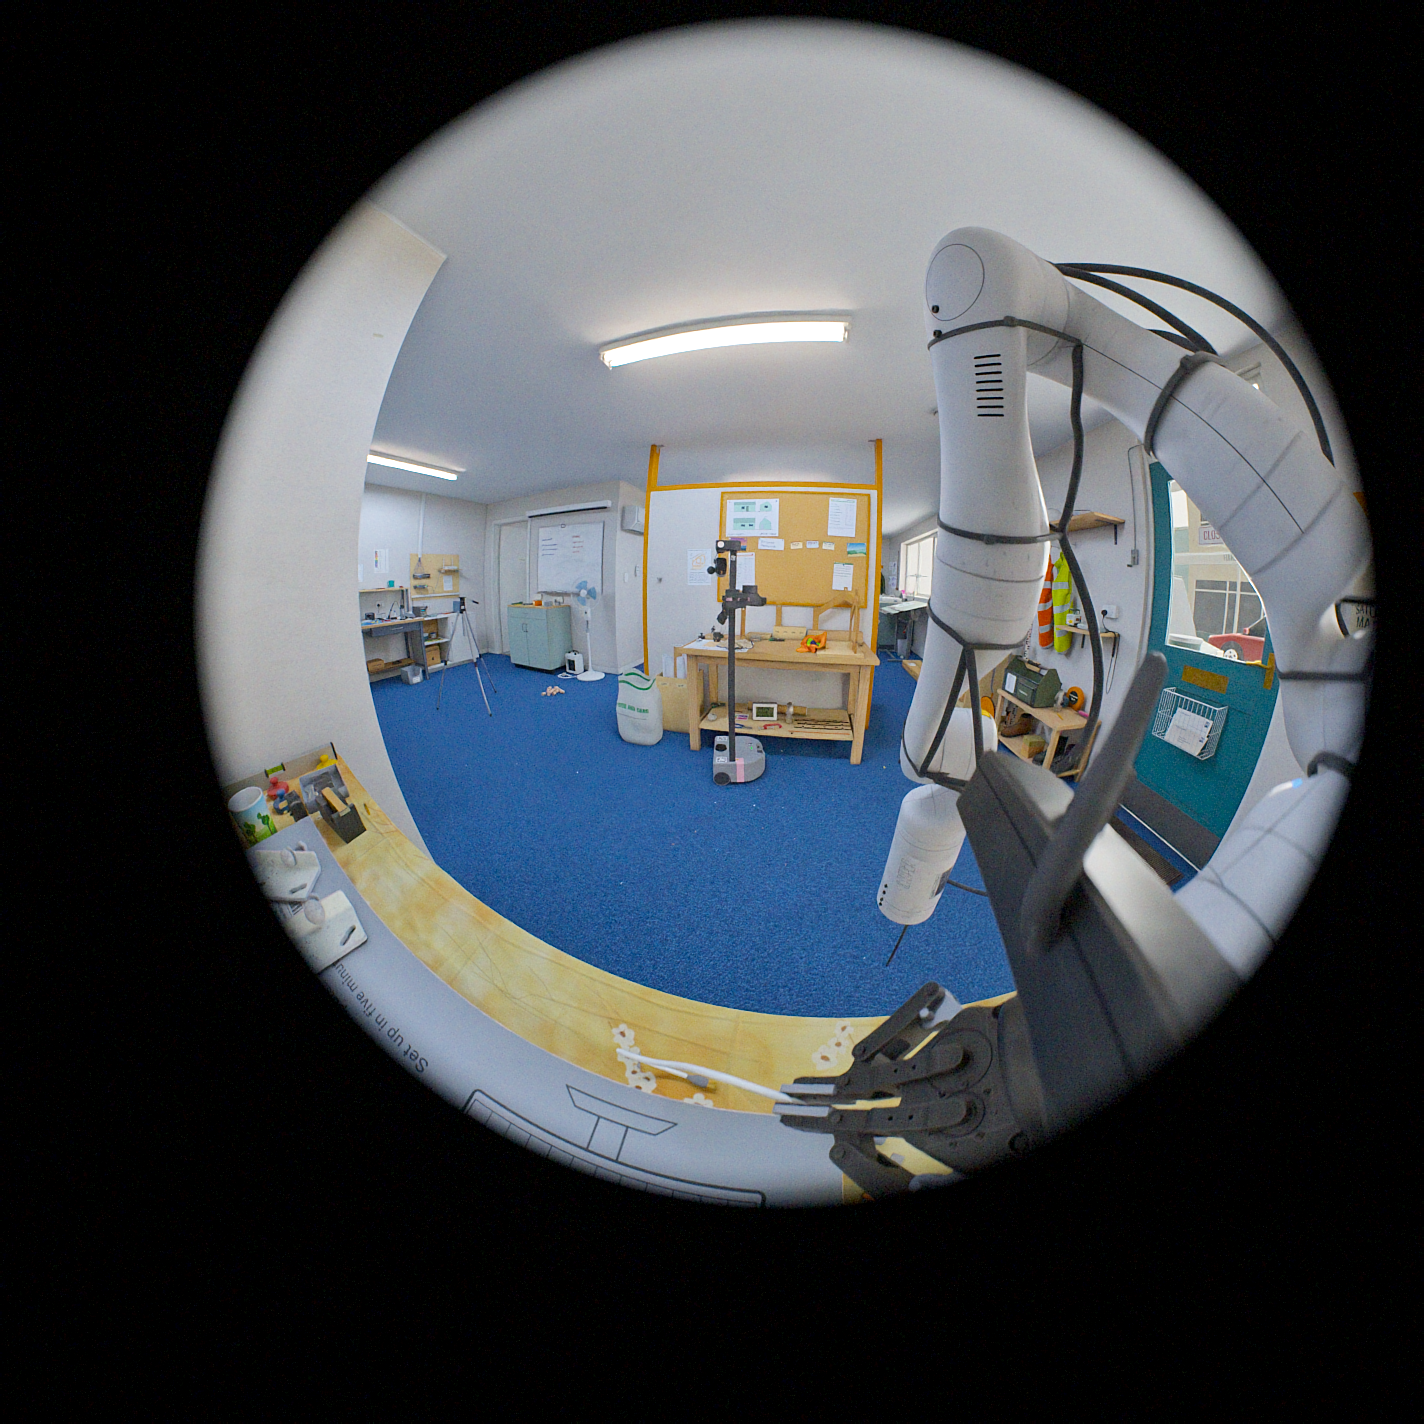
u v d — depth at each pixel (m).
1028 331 0.115
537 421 1.725
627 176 0.327
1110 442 1.244
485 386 1.146
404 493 2.179
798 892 0.987
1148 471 1.020
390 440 1.192
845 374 1.479
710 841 1.249
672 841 1.216
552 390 1.403
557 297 0.740
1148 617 1.114
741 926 0.816
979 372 0.137
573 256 0.570
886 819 1.422
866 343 1.197
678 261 0.713
